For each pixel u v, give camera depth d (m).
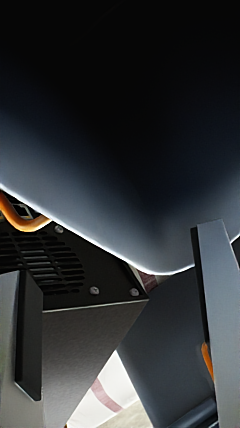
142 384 0.559
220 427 0.125
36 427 0.157
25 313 0.164
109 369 0.685
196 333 0.566
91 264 0.413
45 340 0.385
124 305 0.403
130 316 0.417
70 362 0.419
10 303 0.164
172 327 0.576
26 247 0.394
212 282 0.152
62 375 0.427
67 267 0.412
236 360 0.135
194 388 0.541
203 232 0.164
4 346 0.154
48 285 0.382
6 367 0.150
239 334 0.140
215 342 0.140
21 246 0.417
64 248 0.413
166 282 0.597
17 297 0.167
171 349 0.567
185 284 0.589
